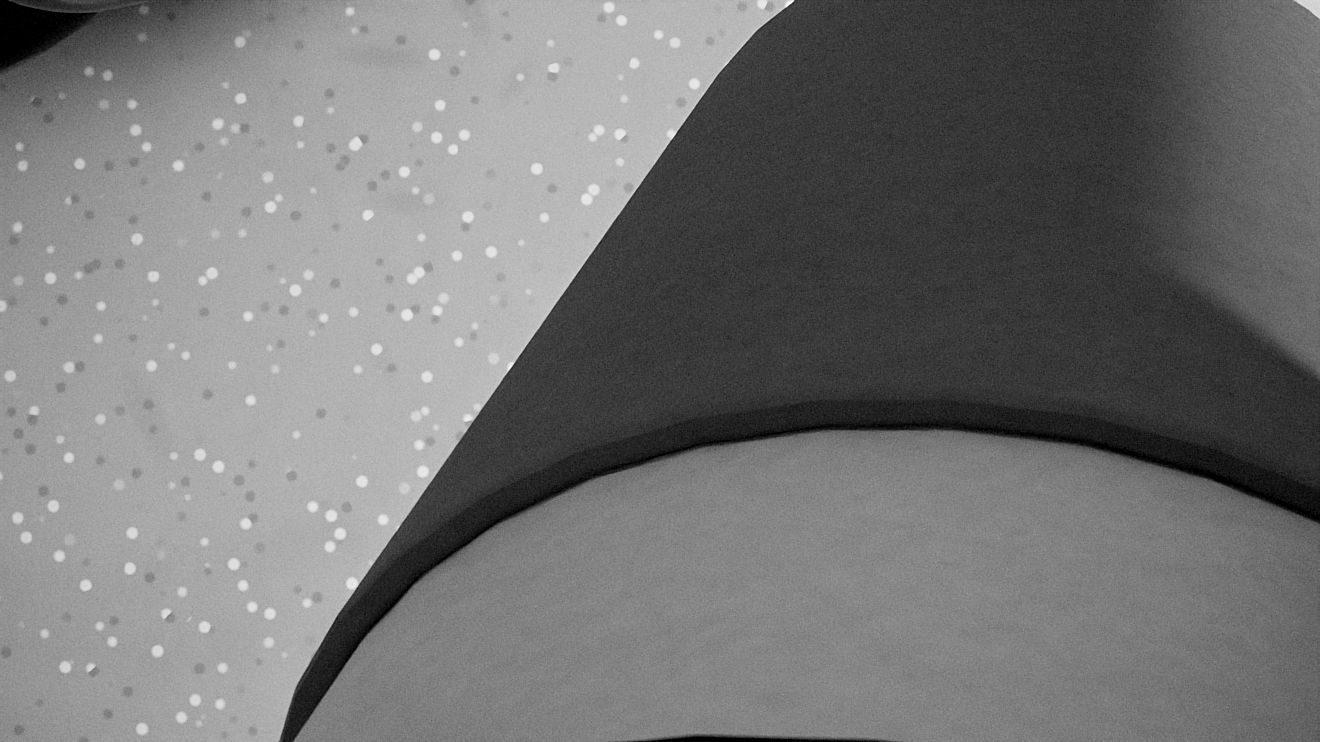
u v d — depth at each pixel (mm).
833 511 81
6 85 234
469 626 84
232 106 236
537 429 95
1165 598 77
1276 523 83
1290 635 77
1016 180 102
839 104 114
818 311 93
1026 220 98
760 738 68
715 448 88
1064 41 117
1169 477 84
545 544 87
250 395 233
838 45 124
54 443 230
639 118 240
